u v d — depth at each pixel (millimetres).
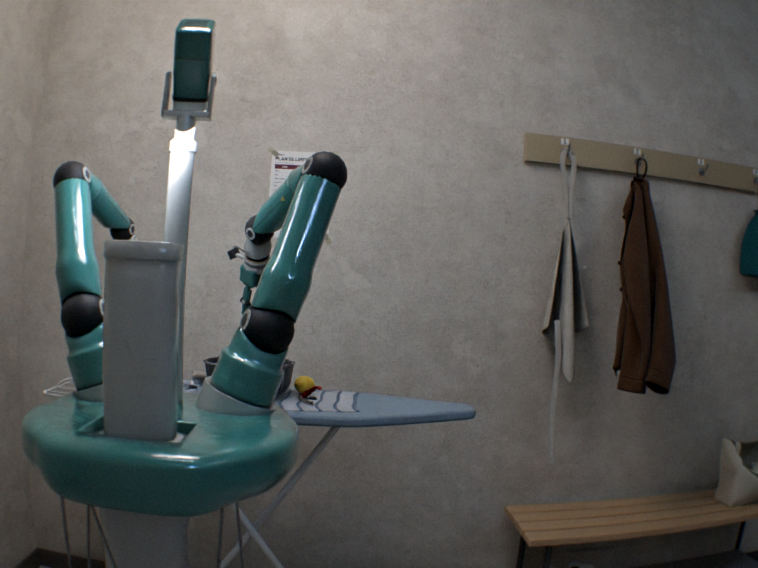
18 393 1994
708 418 2164
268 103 2075
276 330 1182
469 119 2108
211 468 899
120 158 2050
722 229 2161
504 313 2119
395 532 2106
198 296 2068
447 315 2109
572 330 1996
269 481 989
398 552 2107
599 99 2132
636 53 2139
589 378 2136
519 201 2119
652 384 1820
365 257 2094
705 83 2156
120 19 2044
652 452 2152
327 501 2094
